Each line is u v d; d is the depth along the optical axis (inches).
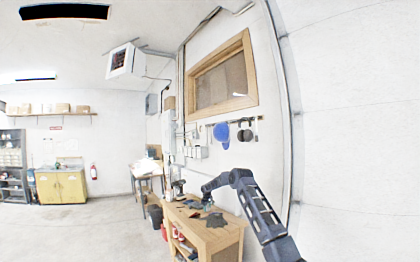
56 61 67.64
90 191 127.24
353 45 18.41
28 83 76.46
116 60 75.45
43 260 29.16
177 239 55.12
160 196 127.56
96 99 136.76
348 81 20.94
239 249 40.30
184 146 74.31
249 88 44.74
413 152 10.03
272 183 39.18
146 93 165.86
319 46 24.84
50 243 43.73
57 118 110.30
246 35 43.94
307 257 25.46
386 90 14.47
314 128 28.03
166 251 66.17
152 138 140.52
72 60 74.41
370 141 17.94
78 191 106.16
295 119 31.72
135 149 161.00
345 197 21.28
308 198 28.34
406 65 9.68
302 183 29.94
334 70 23.09
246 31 43.74
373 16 12.42
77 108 116.21
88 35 57.07
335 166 23.90
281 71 32.51
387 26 10.62
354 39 17.85
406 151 11.38
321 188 26.05
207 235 34.99
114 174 145.11
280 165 37.35
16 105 76.69
